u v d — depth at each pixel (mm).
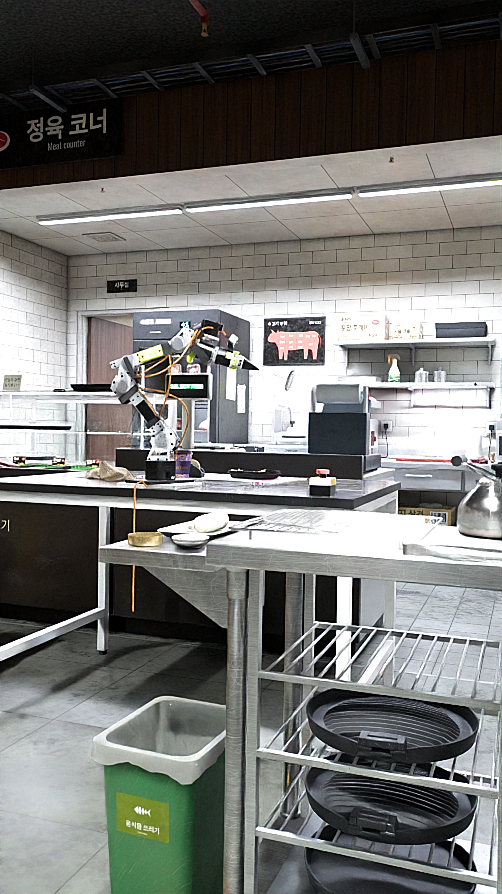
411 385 5611
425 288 5847
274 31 3349
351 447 3761
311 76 3456
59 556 3962
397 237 5913
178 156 3688
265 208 5323
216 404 5696
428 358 5849
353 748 1326
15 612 4158
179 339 2556
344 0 3102
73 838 1969
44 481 2752
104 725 2708
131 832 1532
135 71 3366
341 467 3443
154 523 3771
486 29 3007
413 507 5376
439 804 1409
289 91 3493
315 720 1463
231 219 5617
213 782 1579
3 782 2269
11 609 4167
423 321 5857
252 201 5067
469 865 1252
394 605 3076
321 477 2377
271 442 5747
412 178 4645
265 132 3535
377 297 5974
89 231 6041
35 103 3741
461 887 1412
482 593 5036
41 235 6199
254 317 6325
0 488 2698
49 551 3982
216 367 5688
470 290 5735
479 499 1459
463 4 3120
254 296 6321
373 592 3744
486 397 5710
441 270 5804
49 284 6671
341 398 3774
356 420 3750
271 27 3317
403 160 4340
